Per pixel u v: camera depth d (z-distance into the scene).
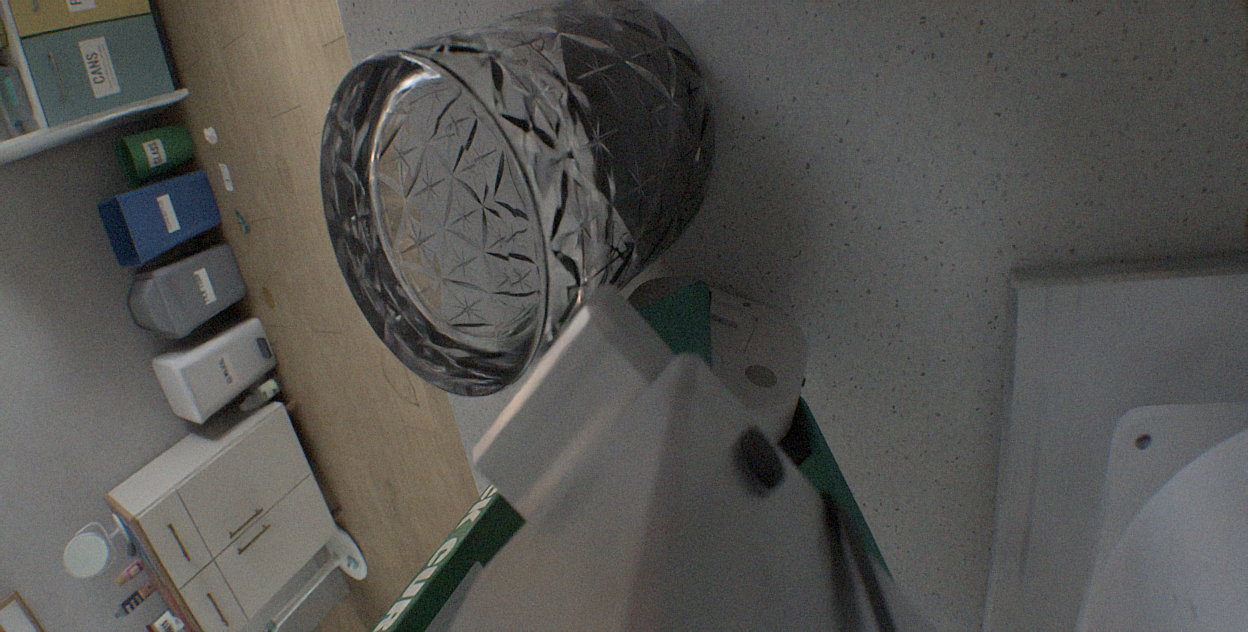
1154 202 0.125
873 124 0.155
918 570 0.205
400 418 1.950
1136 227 0.129
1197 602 0.106
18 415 1.608
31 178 1.635
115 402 1.924
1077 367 0.142
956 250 0.157
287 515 2.232
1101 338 0.136
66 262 1.758
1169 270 0.122
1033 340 0.146
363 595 2.852
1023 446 0.158
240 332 2.125
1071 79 0.126
